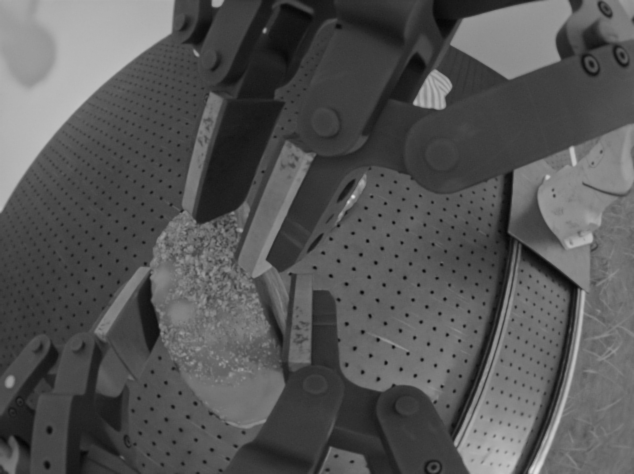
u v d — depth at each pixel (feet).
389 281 1.374
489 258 1.497
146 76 1.795
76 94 1.523
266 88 0.211
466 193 1.656
